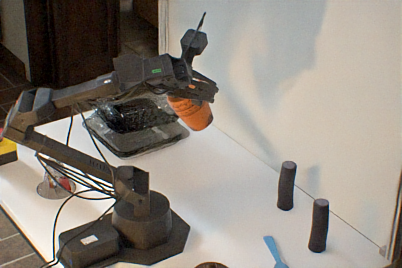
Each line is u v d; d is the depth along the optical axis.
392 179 1.787
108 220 1.935
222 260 1.835
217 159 2.184
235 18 2.105
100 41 4.042
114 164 2.155
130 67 1.688
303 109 1.977
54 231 1.773
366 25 1.723
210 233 1.916
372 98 1.769
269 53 2.027
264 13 2.000
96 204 2.004
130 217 1.824
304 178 2.050
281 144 2.091
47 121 3.773
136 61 1.689
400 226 1.796
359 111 1.814
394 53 1.679
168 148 2.226
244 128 2.211
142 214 1.823
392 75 1.701
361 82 1.784
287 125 2.048
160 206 1.861
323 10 1.821
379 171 1.814
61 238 1.802
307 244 1.888
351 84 1.812
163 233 1.851
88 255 1.782
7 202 2.004
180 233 1.898
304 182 2.055
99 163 1.811
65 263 1.801
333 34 1.815
